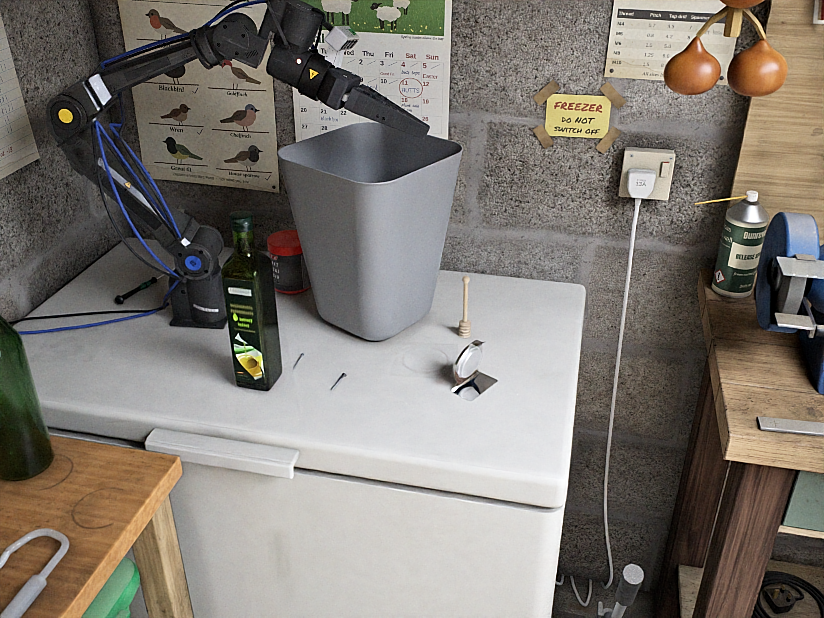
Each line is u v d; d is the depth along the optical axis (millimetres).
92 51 1556
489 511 1088
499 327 1356
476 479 1061
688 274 1517
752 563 1218
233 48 1137
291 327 1358
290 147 1259
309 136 1554
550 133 1445
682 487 1657
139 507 975
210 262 1292
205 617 1351
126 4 1510
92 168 1232
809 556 1768
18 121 1375
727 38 1303
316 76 1142
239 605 1314
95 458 1053
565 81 1398
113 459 1051
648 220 1485
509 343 1312
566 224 1525
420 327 1356
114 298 1447
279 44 1143
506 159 1490
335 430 1118
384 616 1244
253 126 1572
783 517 1168
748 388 1150
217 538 1246
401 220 1179
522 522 1084
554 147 1458
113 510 970
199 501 1214
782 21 1223
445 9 1382
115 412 1162
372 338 1295
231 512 1209
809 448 1043
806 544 1755
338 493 1138
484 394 1190
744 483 1151
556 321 1372
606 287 1568
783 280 1113
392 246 1191
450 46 1410
